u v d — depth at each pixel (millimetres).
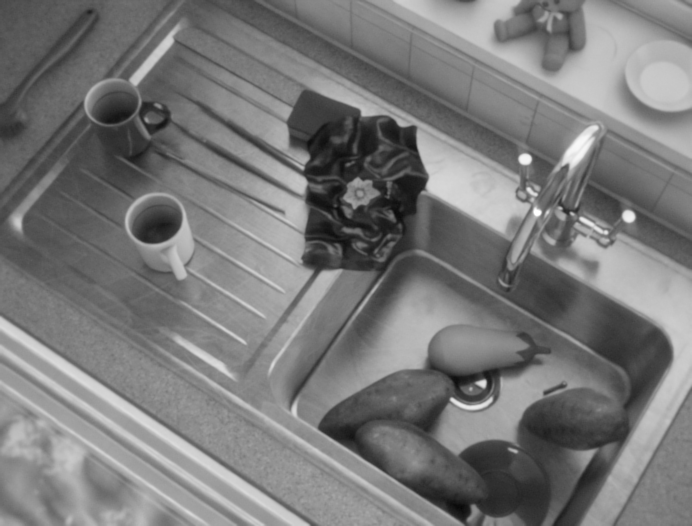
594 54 1440
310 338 1524
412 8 1472
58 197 1546
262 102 1606
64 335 1460
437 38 1487
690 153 1380
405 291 1662
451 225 1572
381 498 1365
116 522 1380
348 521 1358
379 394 1523
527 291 1597
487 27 1459
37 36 1651
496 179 1544
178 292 1487
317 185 1505
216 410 1416
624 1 1465
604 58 1438
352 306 1626
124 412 692
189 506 667
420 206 1571
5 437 1425
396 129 1560
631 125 1397
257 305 1478
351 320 1643
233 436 1403
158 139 1582
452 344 1546
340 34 1612
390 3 1483
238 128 1576
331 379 1608
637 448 1389
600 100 1412
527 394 1596
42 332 1462
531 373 1608
